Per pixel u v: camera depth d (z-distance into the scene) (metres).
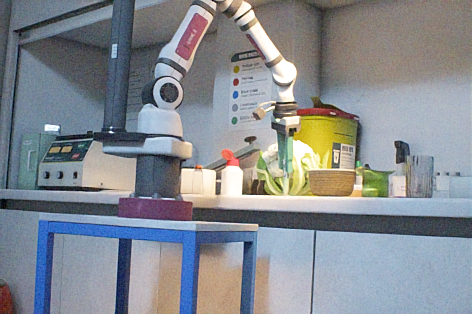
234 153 2.305
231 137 2.419
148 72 3.049
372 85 2.226
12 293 2.568
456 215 1.339
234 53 2.455
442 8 2.072
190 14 1.578
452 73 2.028
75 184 2.483
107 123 1.516
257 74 2.365
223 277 1.803
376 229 1.548
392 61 2.182
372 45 2.242
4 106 2.769
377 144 2.189
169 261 1.957
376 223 1.550
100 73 3.138
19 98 2.814
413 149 2.096
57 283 2.352
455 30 2.034
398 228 1.508
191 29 1.565
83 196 2.241
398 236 1.458
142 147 1.482
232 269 1.784
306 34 2.323
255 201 1.715
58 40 2.967
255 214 1.808
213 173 2.072
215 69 2.514
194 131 2.796
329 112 2.086
